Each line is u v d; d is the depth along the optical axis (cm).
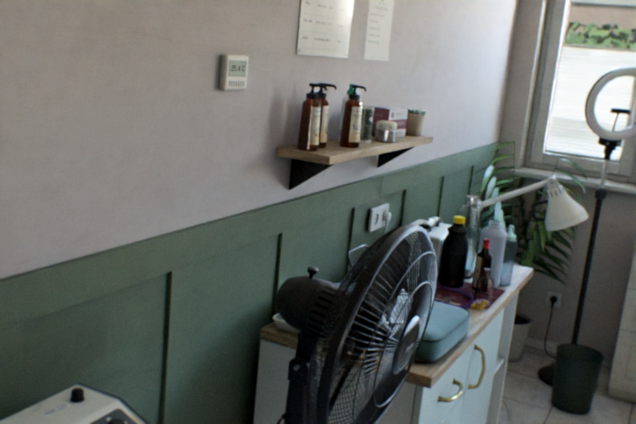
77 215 133.7
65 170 129.2
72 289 134.5
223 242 176.7
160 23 144.3
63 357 137.1
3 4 112.0
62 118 126.5
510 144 408.2
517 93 402.5
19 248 123.2
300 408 153.4
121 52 136.2
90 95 131.3
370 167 252.3
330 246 234.6
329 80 213.1
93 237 138.4
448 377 197.4
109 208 140.9
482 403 246.4
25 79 118.1
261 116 183.6
